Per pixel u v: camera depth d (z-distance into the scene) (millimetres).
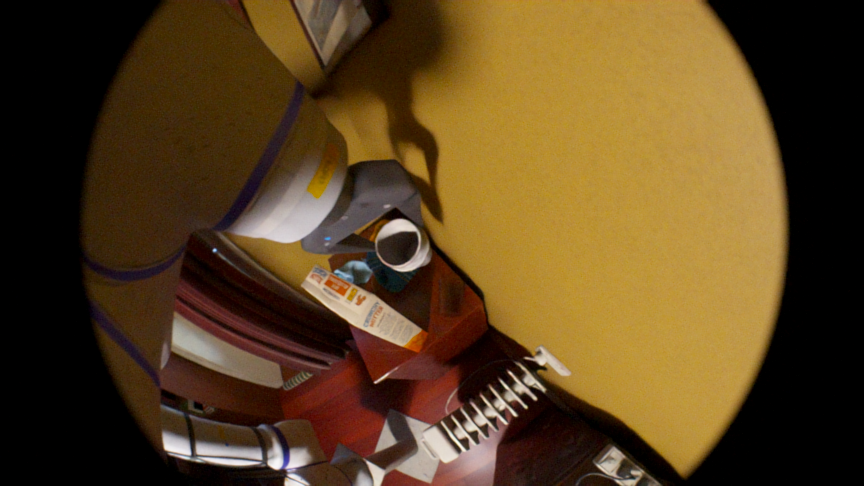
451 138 235
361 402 1027
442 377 1051
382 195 167
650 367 112
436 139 267
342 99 571
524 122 134
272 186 71
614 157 88
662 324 92
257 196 67
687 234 58
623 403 183
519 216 220
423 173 399
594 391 278
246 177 57
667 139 51
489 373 991
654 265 90
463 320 543
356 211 168
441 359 728
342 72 391
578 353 268
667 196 65
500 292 458
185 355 494
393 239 361
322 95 565
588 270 163
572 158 117
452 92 175
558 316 269
